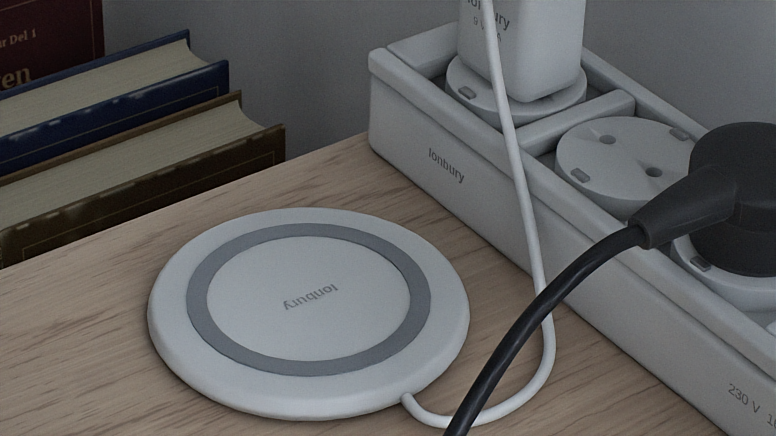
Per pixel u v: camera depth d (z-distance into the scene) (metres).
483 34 0.609
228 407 0.550
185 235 0.615
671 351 0.552
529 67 0.600
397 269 0.590
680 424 0.549
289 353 0.557
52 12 0.901
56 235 0.745
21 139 0.784
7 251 0.735
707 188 0.525
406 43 0.639
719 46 0.643
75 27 0.913
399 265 0.590
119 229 0.617
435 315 0.572
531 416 0.550
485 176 0.601
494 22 0.569
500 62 0.574
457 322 0.570
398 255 0.594
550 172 0.581
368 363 0.553
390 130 0.639
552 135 0.600
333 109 0.870
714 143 0.541
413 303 0.576
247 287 0.581
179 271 0.586
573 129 0.600
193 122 0.798
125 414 0.546
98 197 0.749
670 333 0.549
